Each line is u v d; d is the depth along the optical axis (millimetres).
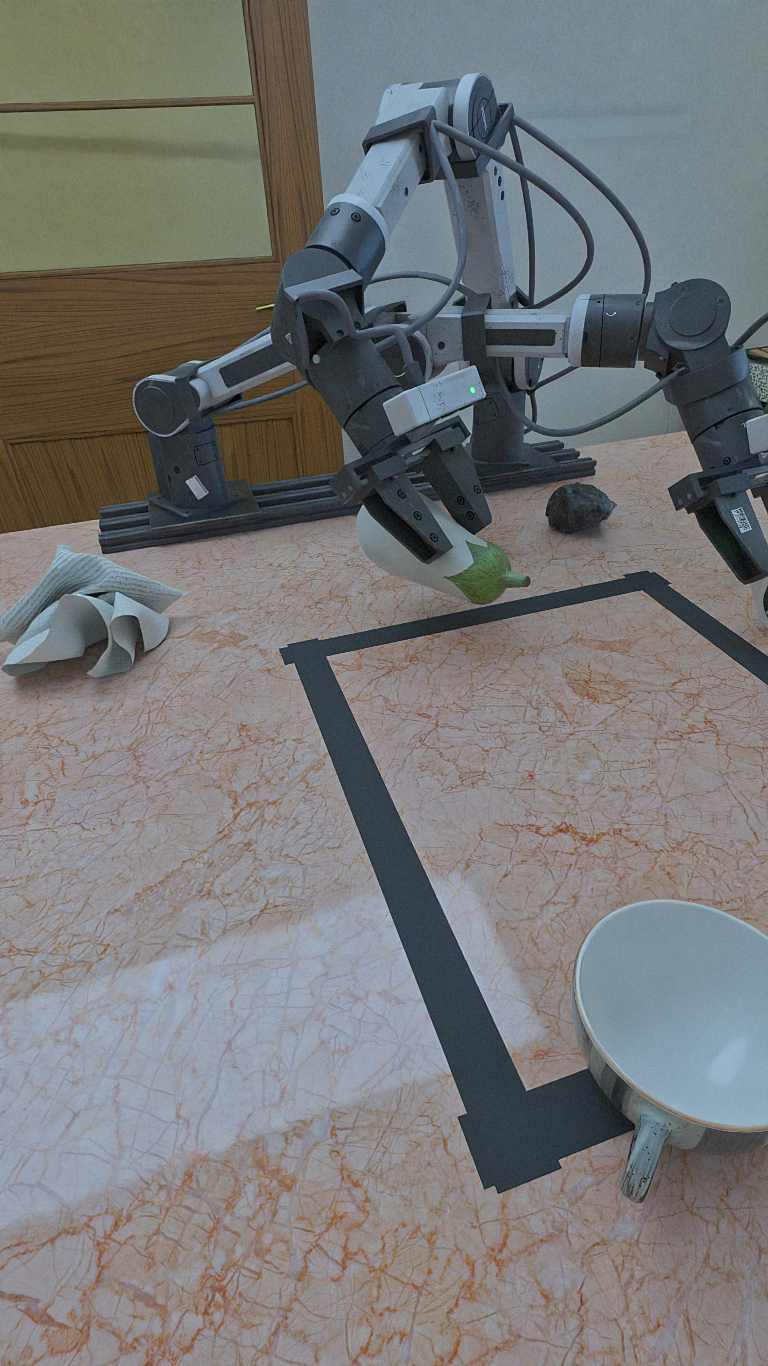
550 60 1683
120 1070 334
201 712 562
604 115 1783
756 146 1948
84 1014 357
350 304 543
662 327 582
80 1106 321
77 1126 314
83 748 532
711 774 479
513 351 640
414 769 496
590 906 397
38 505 1767
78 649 602
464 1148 300
